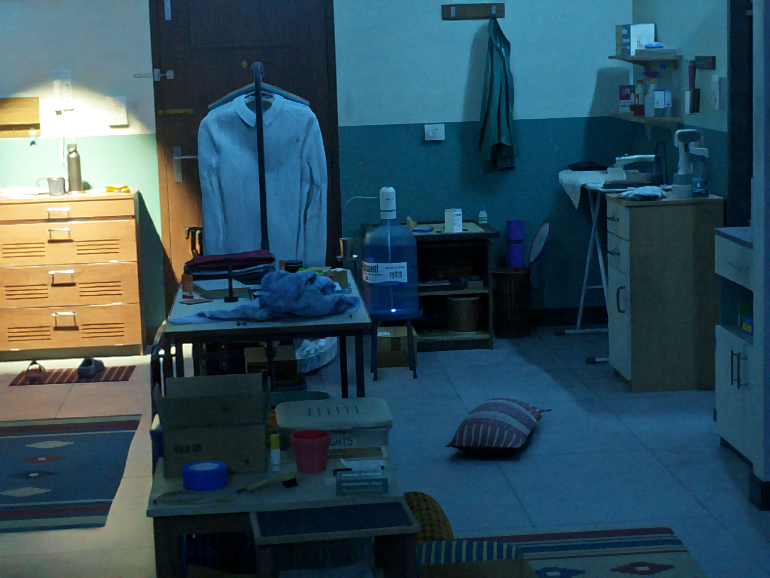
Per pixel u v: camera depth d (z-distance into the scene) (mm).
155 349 5165
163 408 4252
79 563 5118
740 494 5626
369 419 4667
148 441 6686
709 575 4799
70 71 8622
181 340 4991
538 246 8723
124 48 8643
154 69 8665
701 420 6717
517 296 8647
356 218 8871
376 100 8786
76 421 7077
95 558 5163
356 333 5030
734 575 4792
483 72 8808
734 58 6994
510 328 8679
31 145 8680
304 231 6347
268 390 4327
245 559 4798
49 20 8592
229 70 8700
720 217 7184
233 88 8716
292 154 6305
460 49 8780
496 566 4306
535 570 4886
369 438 4667
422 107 8810
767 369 5362
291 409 4835
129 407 7338
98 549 5255
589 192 8444
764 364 5359
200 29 8657
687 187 7260
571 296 9027
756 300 5401
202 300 5514
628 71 8868
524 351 8328
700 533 5204
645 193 7134
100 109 8680
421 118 8819
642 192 7135
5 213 8376
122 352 8582
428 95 8803
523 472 6009
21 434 6870
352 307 5217
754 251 5398
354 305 5251
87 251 8437
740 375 5911
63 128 8680
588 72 8852
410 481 5939
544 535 5227
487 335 8398
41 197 8384
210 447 4297
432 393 7410
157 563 4044
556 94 8856
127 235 8440
